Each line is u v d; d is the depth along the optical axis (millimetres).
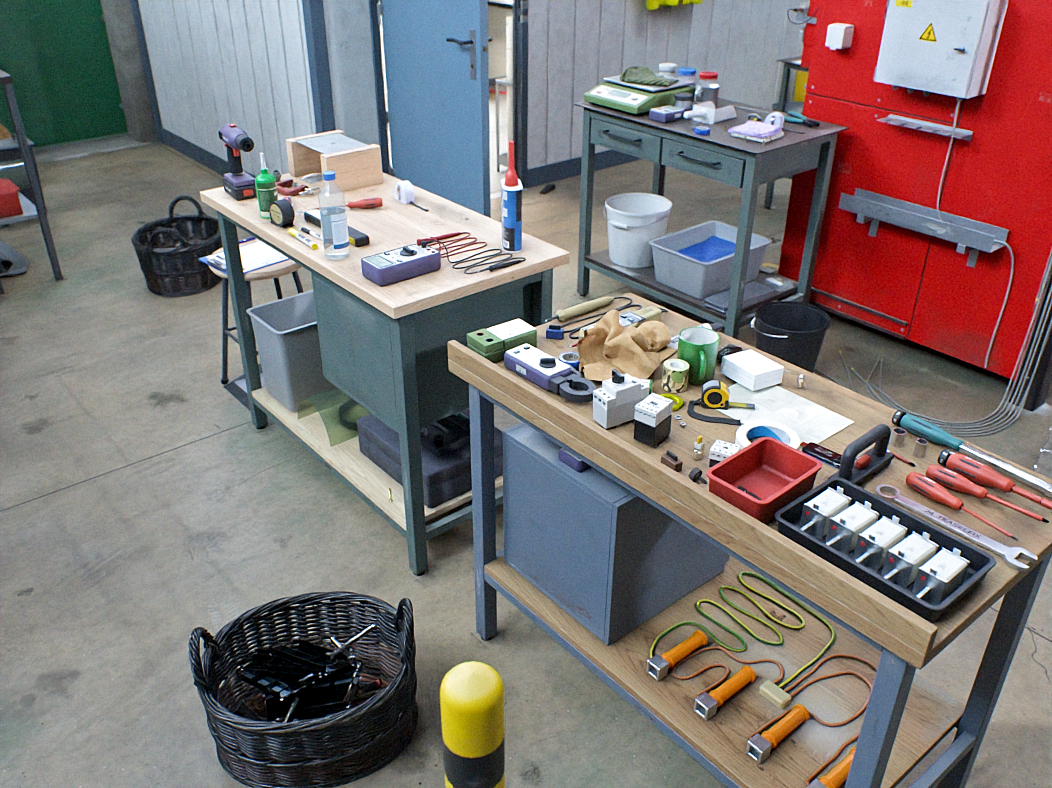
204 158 5894
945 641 1286
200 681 1896
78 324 3935
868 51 3390
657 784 1999
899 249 3547
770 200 5235
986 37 2977
